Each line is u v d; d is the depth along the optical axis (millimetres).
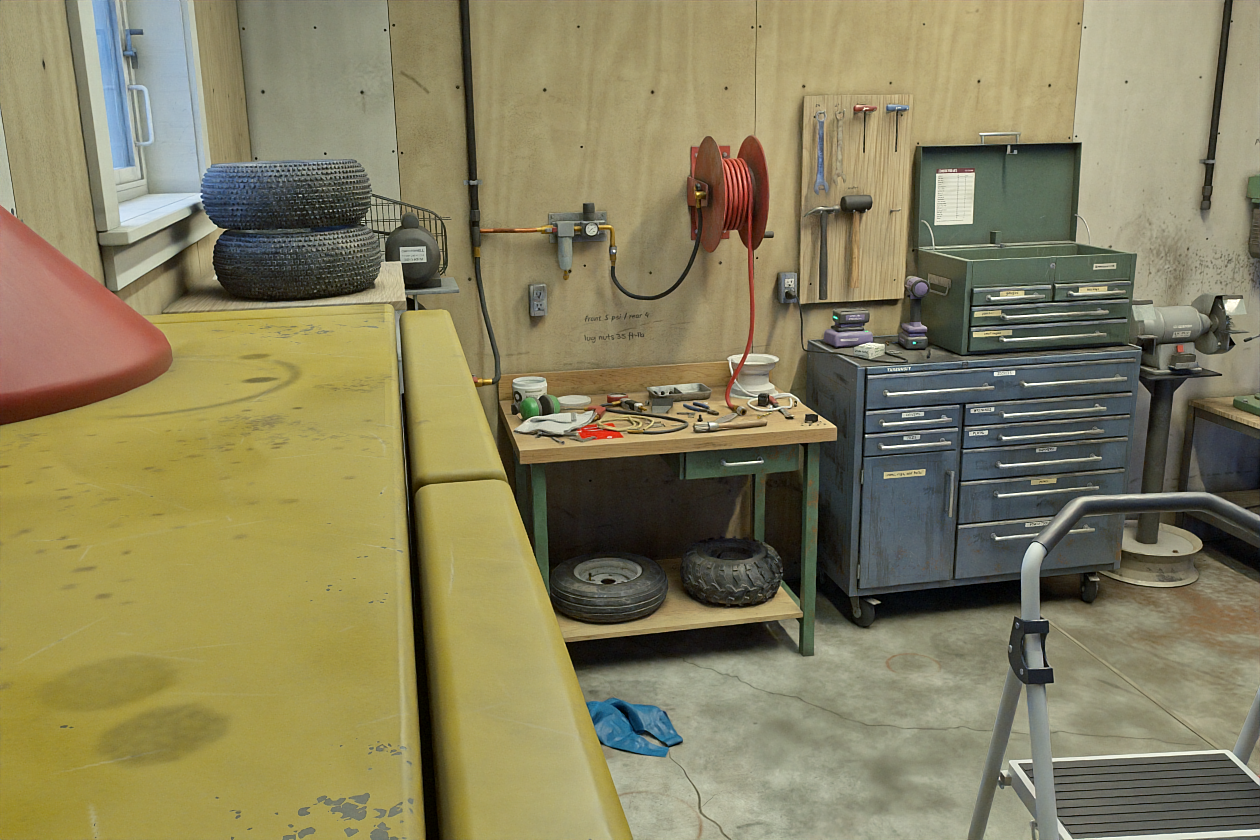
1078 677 3603
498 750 182
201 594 235
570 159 3819
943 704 3455
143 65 2499
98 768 171
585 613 3654
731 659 3767
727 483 4229
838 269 4074
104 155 1659
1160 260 4358
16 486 308
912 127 4029
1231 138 4289
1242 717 3349
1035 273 3798
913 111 4015
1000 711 1782
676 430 3527
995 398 3803
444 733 189
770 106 3909
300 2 3535
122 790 166
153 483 309
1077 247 4153
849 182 4001
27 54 1384
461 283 3850
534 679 205
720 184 3565
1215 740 3230
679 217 3943
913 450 3790
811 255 4040
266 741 178
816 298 4085
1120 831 1664
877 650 3810
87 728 183
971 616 4055
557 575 3784
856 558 3864
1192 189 4310
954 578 3966
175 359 473
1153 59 4147
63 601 232
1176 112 4218
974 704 3451
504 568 256
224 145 3027
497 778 174
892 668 3685
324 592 234
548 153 3800
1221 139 4282
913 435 3776
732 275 4033
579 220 3872
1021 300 3799
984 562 3954
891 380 3711
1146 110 4192
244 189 2103
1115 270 3855
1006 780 1838
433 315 594
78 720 186
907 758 3168
